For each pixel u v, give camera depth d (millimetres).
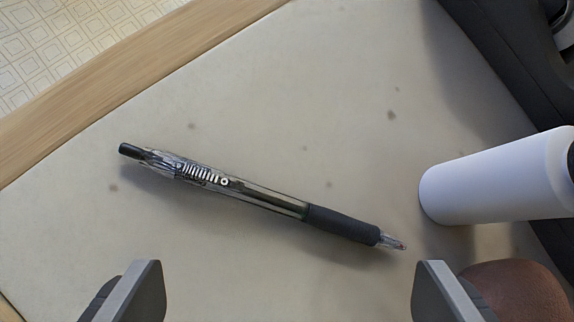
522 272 149
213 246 160
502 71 215
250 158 172
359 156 187
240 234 164
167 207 159
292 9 193
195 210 161
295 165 177
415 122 199
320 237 173
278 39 188
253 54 183
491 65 220
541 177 117
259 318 159
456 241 191
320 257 171
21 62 908
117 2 1006
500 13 190
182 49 175
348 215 179
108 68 164
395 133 194
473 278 159
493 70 222
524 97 214
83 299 143
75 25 963
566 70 191
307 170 178
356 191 182
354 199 181
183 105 169
